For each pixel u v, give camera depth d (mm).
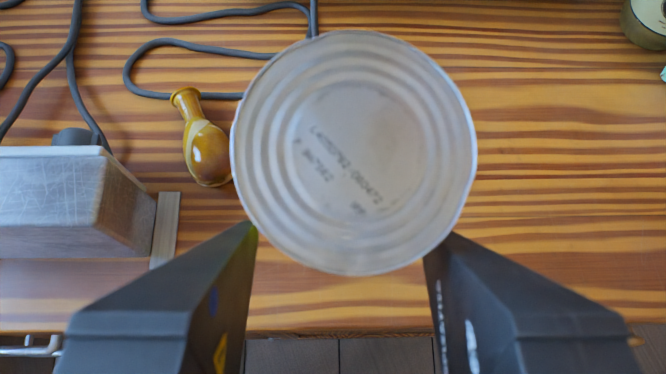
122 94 435
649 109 440
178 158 412
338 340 1212
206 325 107
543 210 400
